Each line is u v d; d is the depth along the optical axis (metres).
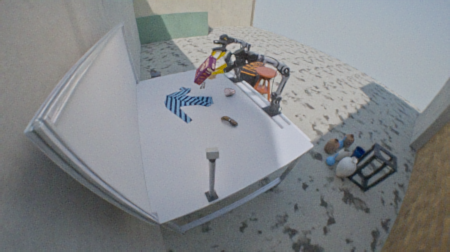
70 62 0.509
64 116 0.242
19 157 0.198
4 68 0.181
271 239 1.116
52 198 0.260
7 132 0.179
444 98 1.345
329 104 2.819
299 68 4.261
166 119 1.186
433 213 0.548
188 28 6.503
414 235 0.583
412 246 0.517
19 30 0.218
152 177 0.804
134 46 3.386
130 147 0.719
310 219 1.221
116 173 0.438
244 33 7.990
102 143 0.405
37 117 0.156
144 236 0.764
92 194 0.457
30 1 0.242
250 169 0.868
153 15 5.480
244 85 1.631
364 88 3.638
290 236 1.119
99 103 0.458
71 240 0.255
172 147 0.979
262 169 0.867
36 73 0.296
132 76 1.441
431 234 0.431
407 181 1.317
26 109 0.247
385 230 0.941
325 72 4.243
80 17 0.616
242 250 1.056
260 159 0.923
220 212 1.161
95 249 0.326
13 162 0.178
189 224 1.064
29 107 0.259
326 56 5.869
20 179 0.184
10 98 0.197
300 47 6.531
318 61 5.079
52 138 0.165
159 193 0.735
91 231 0.355
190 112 1.260
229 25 9.912
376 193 1.302
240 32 8.171
